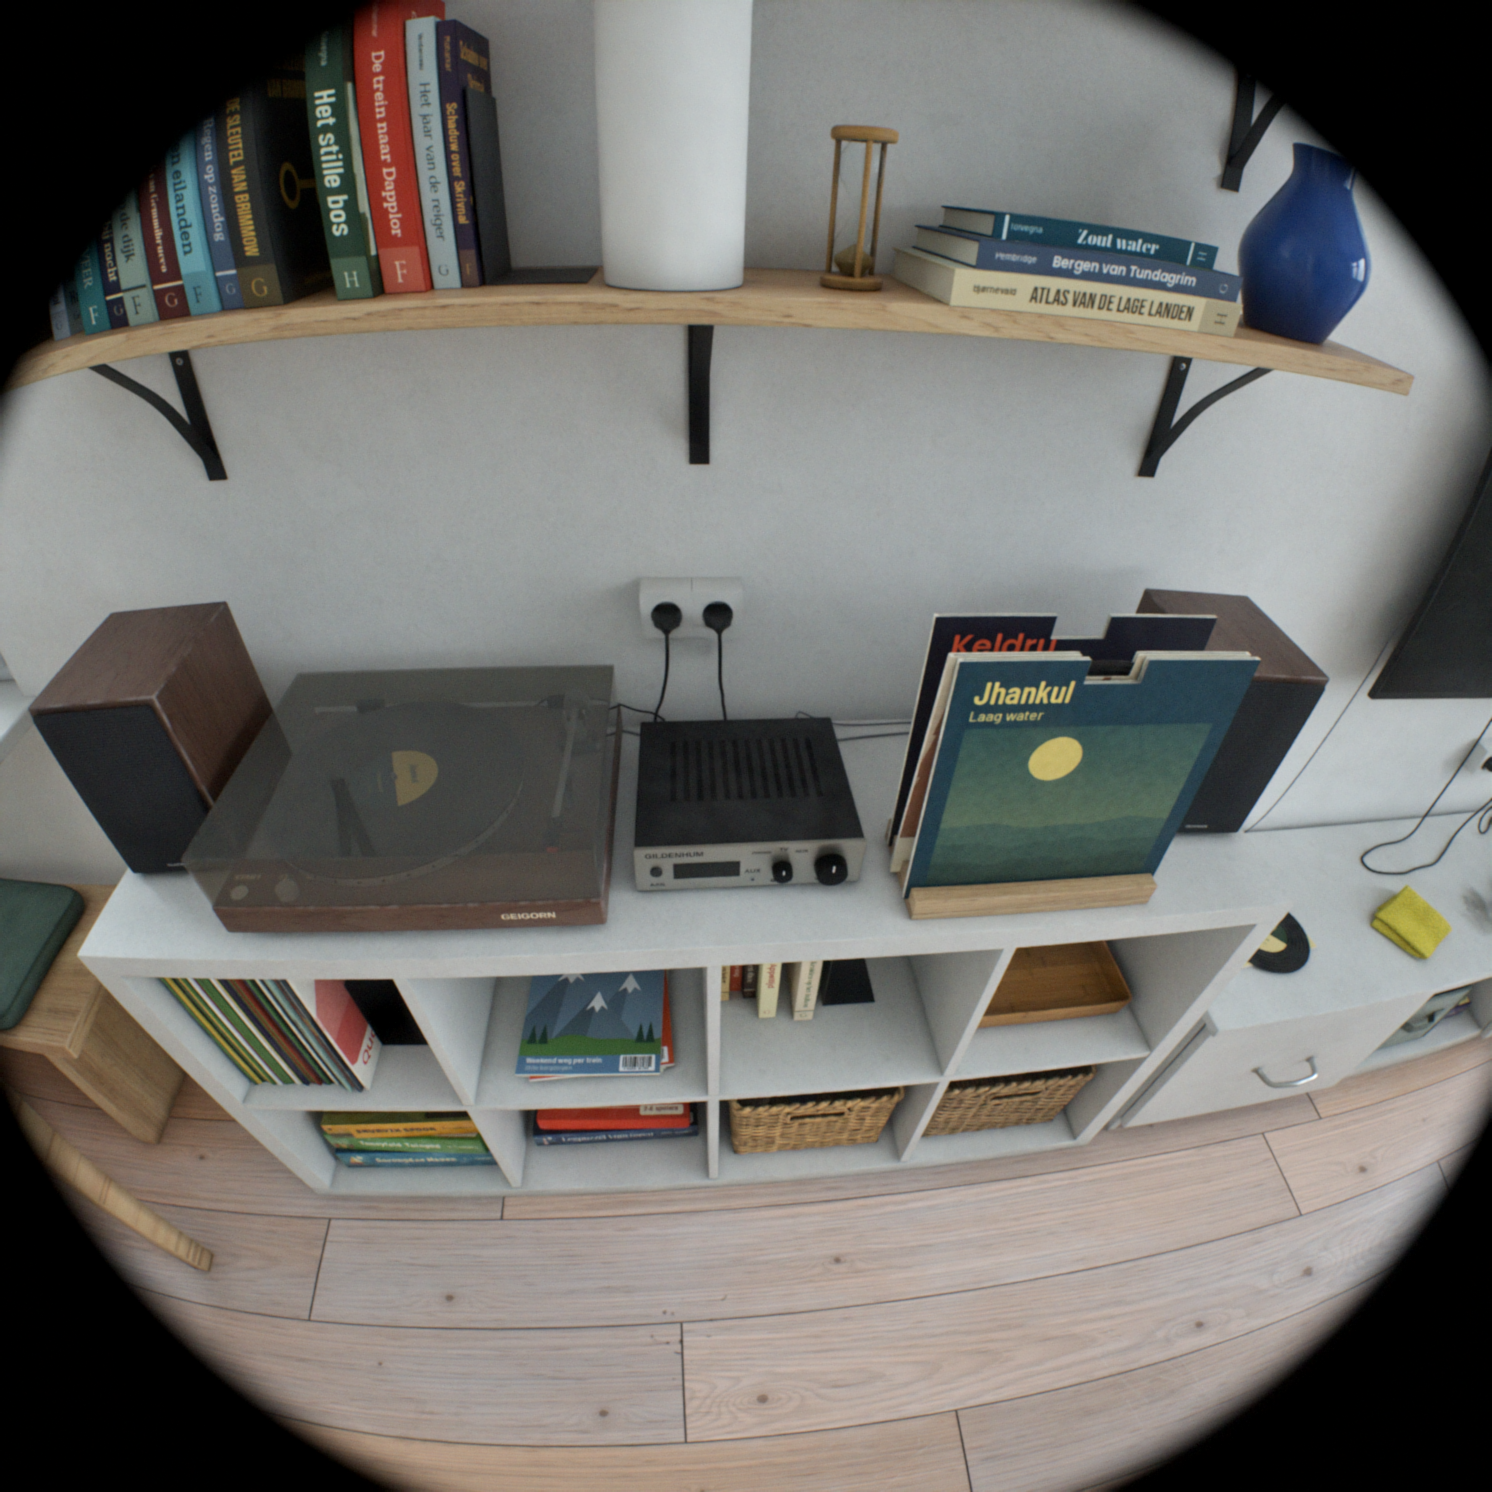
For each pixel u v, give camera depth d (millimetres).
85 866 1175
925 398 816
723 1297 1126
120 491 779
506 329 729
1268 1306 1080
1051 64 602
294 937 755
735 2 432
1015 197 685
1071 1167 1302
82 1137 1199
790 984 1139
